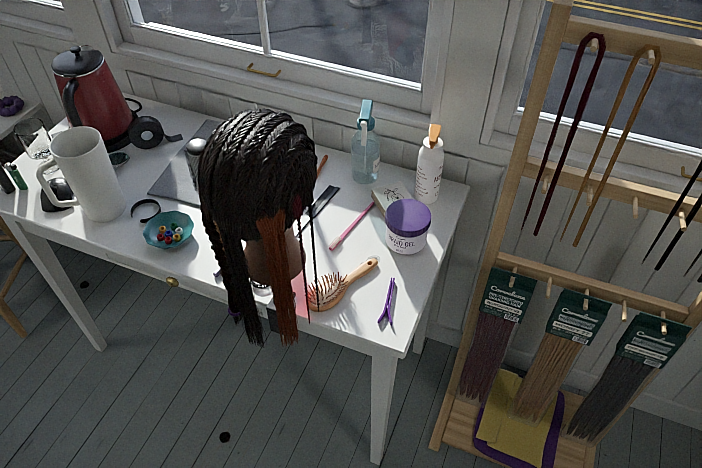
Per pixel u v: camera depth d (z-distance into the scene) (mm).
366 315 1142
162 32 1507
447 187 1383
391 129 1387
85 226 1297
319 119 1454
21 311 2024
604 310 1204
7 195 1362
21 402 1799
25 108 1842
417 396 1818
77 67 1326
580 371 1778
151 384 1842
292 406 1795
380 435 1503
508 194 1127
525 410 1589
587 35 852
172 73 1539
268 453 1698
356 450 1705
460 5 1102
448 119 1303
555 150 1276
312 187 903
